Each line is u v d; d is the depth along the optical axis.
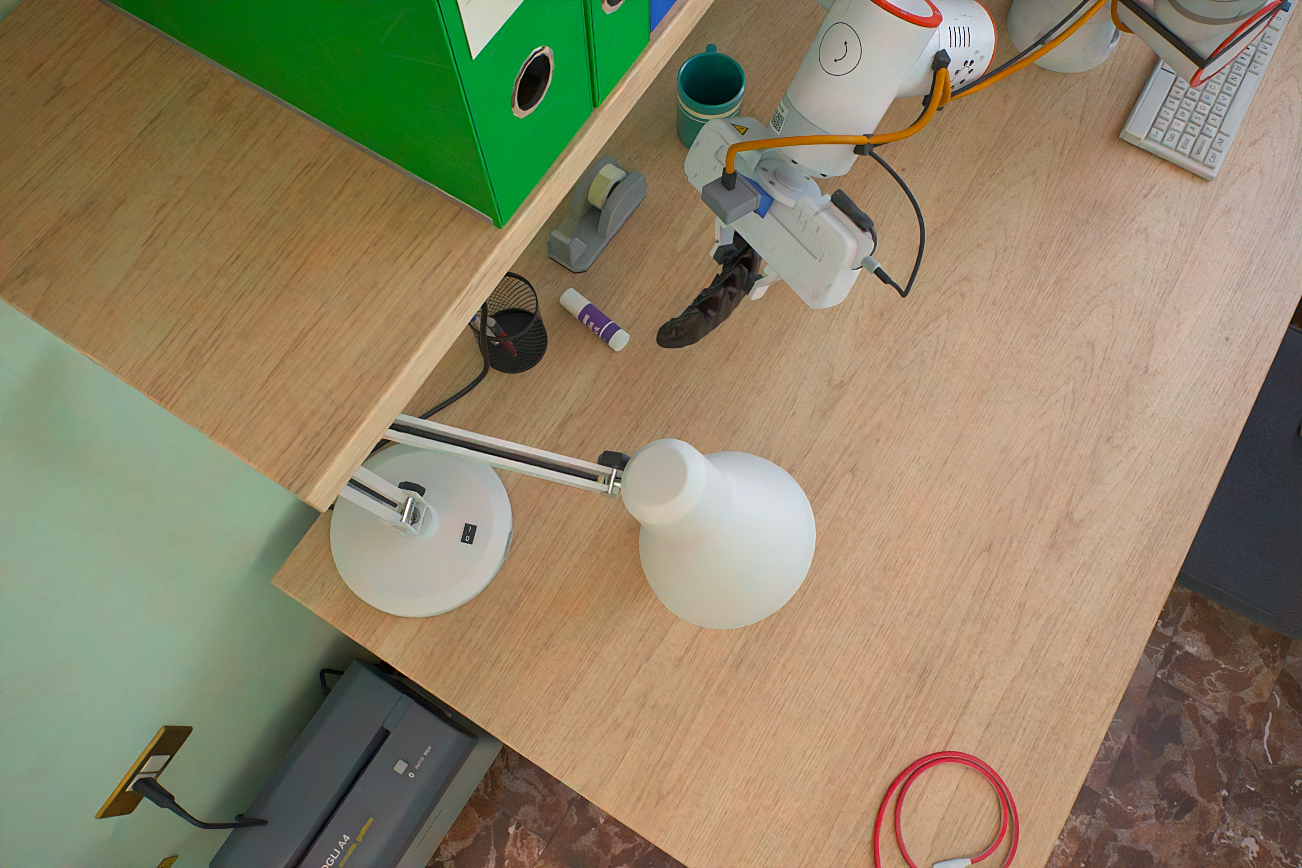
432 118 0.370
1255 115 1.193
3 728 0.782
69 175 0.440
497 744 1.584
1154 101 1.175
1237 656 1.704
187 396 0.405
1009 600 0.997
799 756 0.947
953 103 1.196
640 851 1.598
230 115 0.451
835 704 0.963
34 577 0.718
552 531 1.019
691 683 0.969
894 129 1.183
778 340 1.091
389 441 1.040
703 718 0.958
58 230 0.431
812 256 0.780
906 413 1.063
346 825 1.230
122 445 0.729
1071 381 1.076
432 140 0.388
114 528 0.774
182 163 0.442
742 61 1.215
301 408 0.404
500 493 1.010
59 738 0.865
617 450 1.048
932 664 0.976
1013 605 0.995
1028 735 0.954
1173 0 0.990
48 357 0.616
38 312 0.418
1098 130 1.184
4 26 0.467
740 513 0.653
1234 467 1.337
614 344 1.067
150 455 0.766
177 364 0.410
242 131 0.448
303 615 1.221
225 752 1.231
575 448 1.048
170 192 0.437
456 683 0.968
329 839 1.224
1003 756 0.947
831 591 0.999
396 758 1.257
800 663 0.976
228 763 1.260
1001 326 1.098
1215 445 1.052
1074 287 1.114
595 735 0.952
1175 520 1.025
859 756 0.947
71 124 0.449
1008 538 1.018
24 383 0.610
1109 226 1.141
